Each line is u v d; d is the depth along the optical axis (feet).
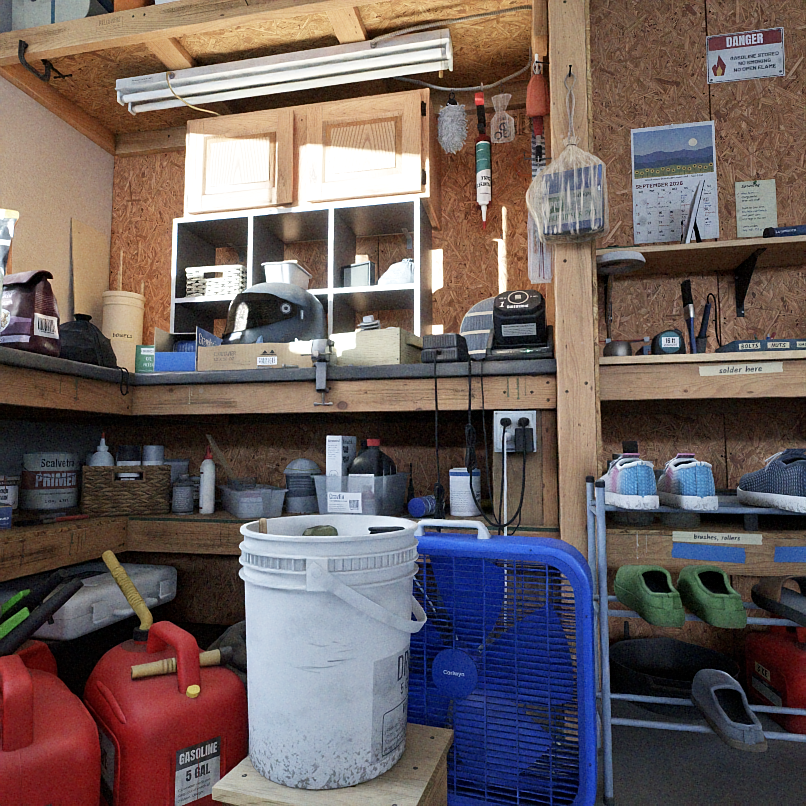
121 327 7.429
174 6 5.836
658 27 6.876
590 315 4.637
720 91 6.671
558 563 3.496
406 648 3.058
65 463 6.428
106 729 3.441
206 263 7.440
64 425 7.384
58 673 4.570
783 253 5.966
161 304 8.005
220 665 3.884
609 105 6.925
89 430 7.805
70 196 7.549
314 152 6.519
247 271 6.854
